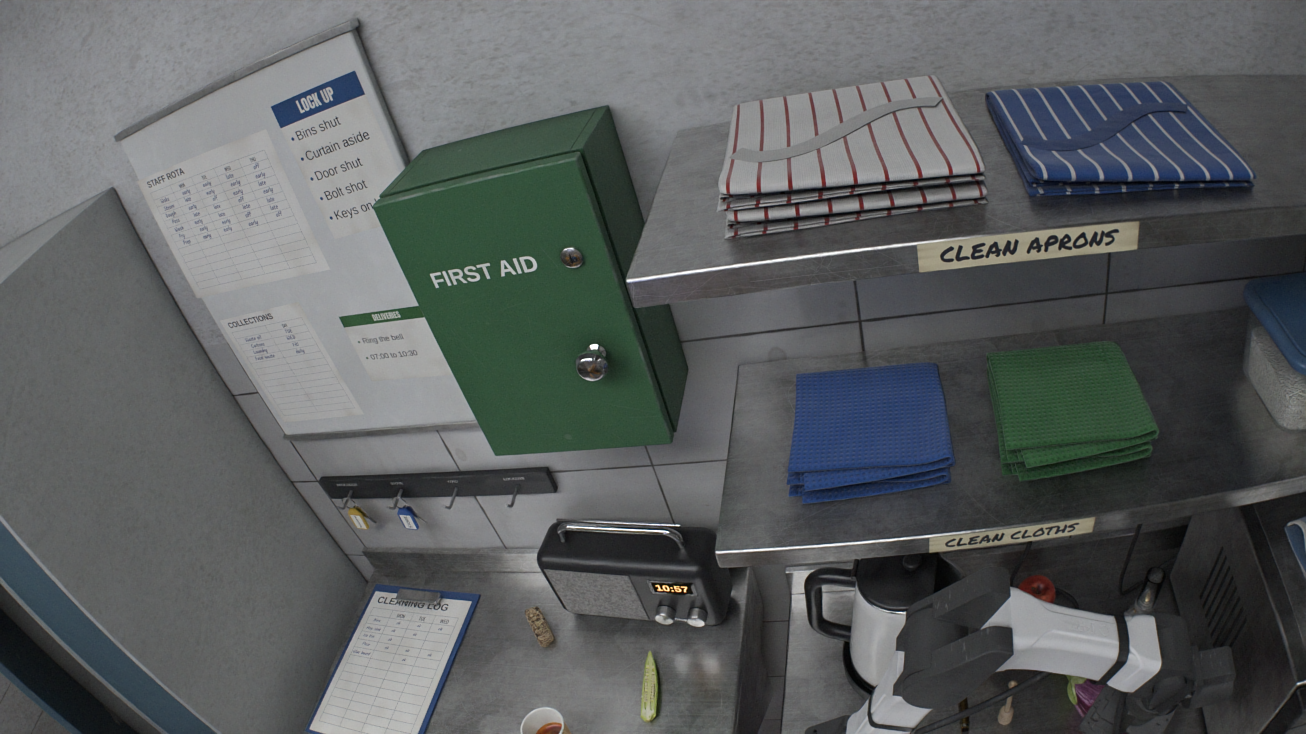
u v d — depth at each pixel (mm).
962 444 722
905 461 685
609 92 739
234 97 776
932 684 605
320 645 1236
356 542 1324
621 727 974
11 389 715
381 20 718
